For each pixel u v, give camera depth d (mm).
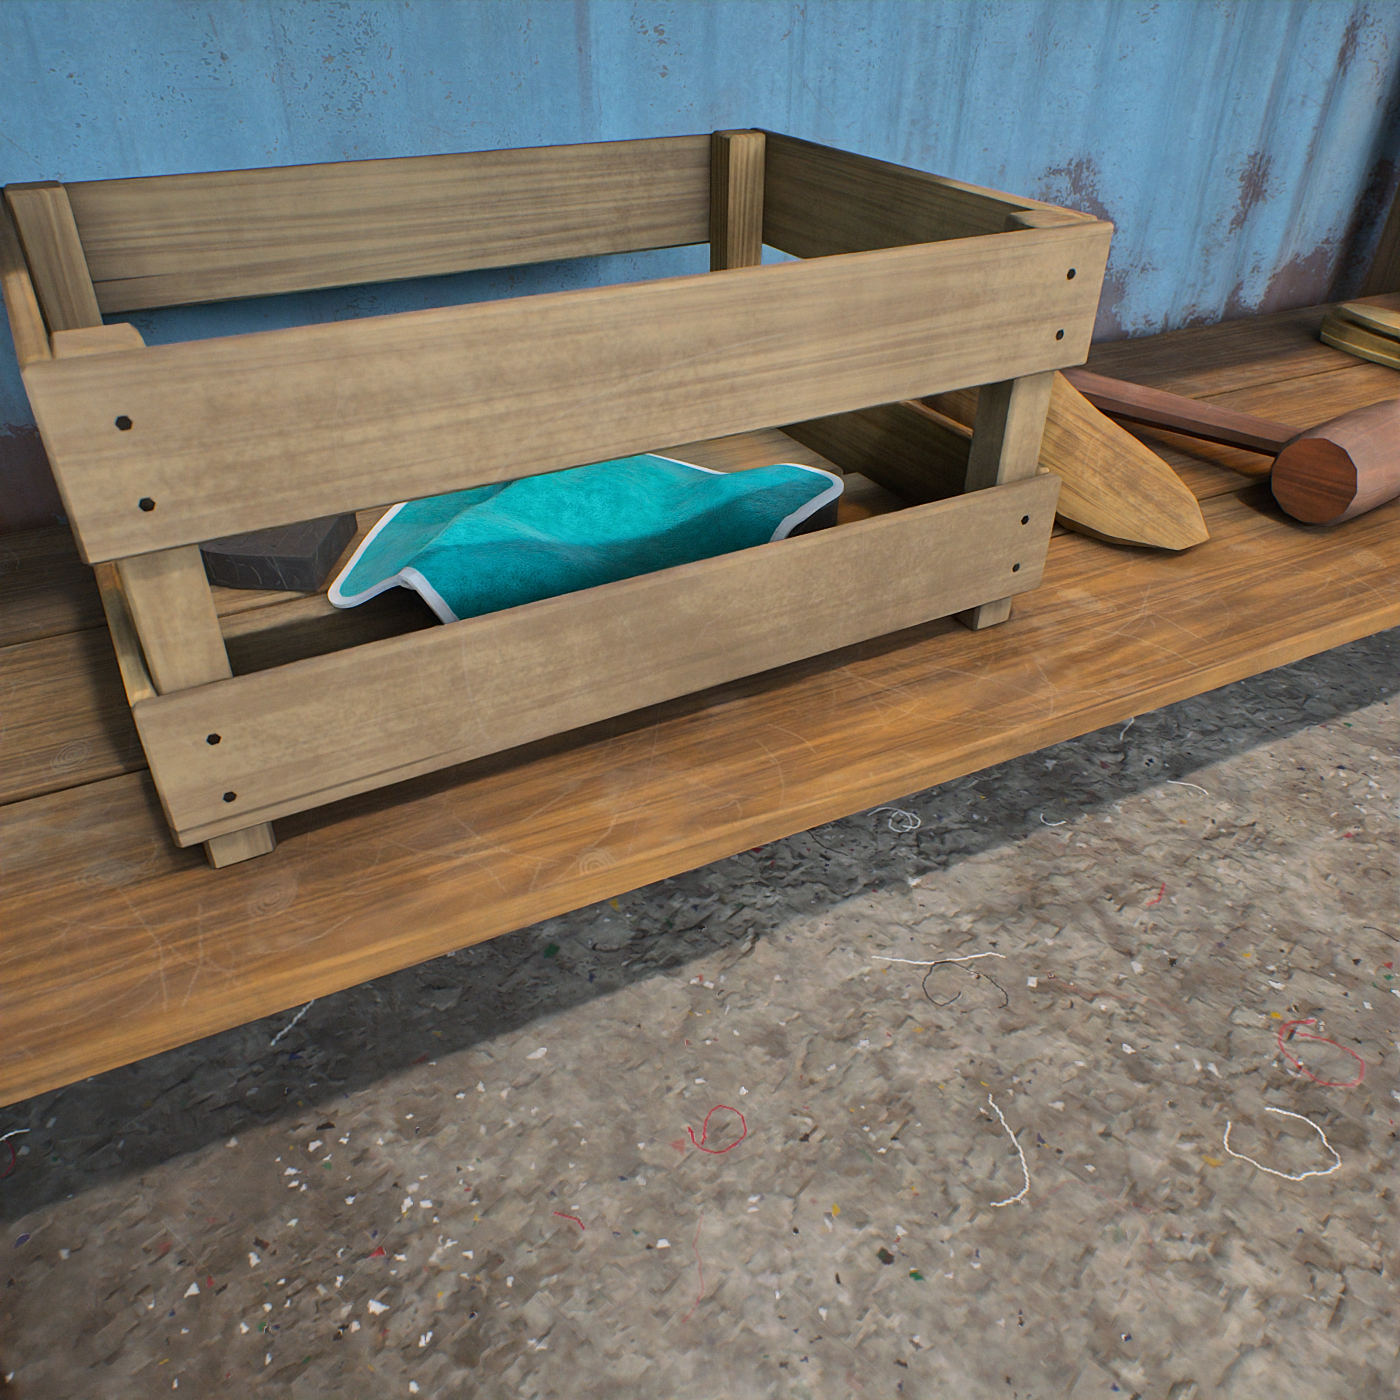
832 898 743
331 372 358
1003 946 710
